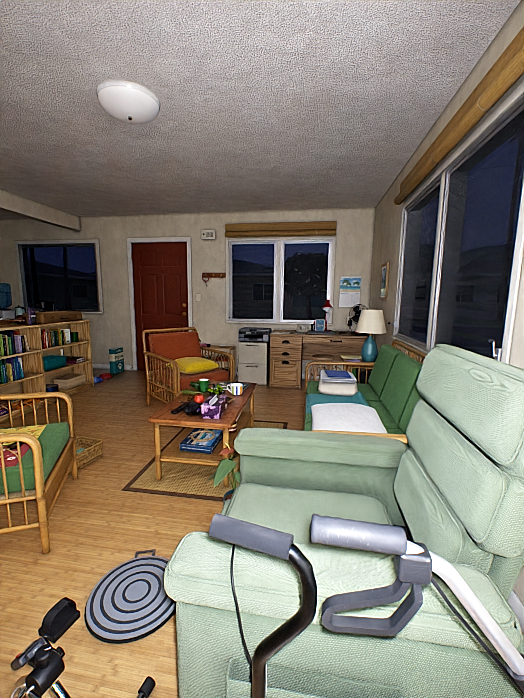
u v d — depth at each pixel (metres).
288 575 0.649
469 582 0.640
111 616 1.205
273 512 1.074
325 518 0.431
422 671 0.605
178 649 0.704
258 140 2.558
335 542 0.417
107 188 3.736
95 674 1.037
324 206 4.372
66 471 1.920
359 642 0.619
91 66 1.754
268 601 0.627
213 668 0.679
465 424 0.772
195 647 0.679
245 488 1.235
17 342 3.215
